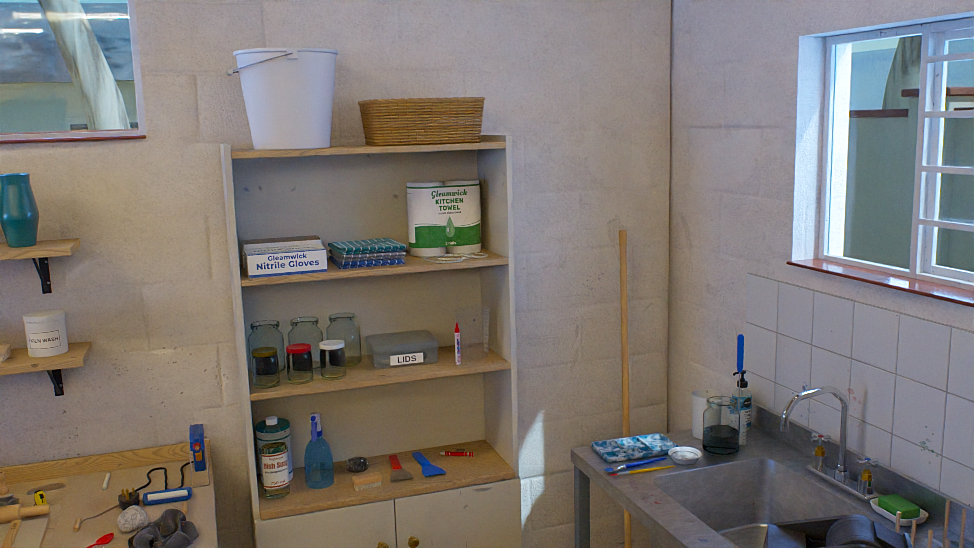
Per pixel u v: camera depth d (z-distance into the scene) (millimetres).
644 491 2175
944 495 1929
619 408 3074
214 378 2582
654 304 3051
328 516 2442
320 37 2529
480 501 2595
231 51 2454
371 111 2373
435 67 2659
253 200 2520
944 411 1930
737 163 2621
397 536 2522
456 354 2570
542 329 2921
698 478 2310
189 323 2533
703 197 2813
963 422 1881
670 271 3063
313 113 2298
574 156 2859
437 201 2565
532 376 2938
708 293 2832
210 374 2577
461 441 2865
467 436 2869
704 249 2830
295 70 2240
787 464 2316
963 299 1865
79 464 2460
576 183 2877
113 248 2431
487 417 2847
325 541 2451
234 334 2584
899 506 1968
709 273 2816
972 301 1843
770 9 2408
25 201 2205
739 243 2646
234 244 2258
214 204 2505
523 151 2795
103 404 2489
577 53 2806
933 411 1960
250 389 2382
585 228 2913
